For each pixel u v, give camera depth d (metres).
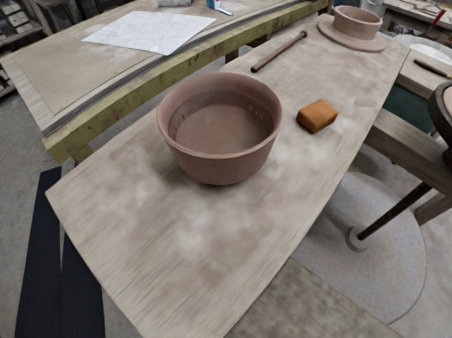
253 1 0.763
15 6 1.449
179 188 0.353
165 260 0.289
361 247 0.827
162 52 0.522
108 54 0.534
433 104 0.367
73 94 0.437
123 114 0.470
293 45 0.627
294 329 0.316
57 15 1.932
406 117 1.081
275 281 0.363
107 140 1.444
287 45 0.595
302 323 0.320
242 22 0.663
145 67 0.501
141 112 1.597
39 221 1.089
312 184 0.358
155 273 0.278
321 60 0.581
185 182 0.359
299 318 0.326
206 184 0.358
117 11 0.748
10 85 1.699
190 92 0.353
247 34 0.640
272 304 0.341
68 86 0.457
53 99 0.431
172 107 0.334
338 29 0.662
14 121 1.589
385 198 0.979
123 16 0.701
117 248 0.295
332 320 0.320
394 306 0.705
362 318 0.318
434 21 1.170
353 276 0.784
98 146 1.415
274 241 0.306
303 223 0.321
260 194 0.348
